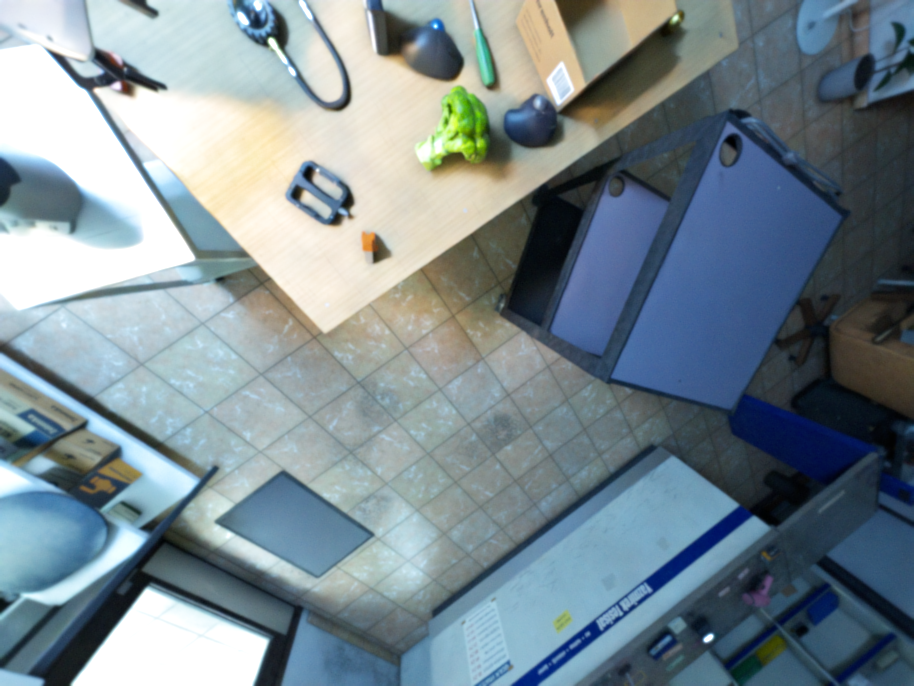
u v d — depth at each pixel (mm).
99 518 1061
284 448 1642
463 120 562
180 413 1447
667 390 838
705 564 1709
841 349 2086
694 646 1776
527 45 663
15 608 1107
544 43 623
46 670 1083
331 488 1797
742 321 834
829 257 2374
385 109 633
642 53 739
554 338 1022
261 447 1605
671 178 1777
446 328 1683
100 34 497
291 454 1663
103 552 1134
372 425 1743
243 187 609
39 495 988
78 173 603
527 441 2106
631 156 870
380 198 681
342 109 613
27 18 321
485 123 582
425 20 606
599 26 691
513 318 1402
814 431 1941
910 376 1755
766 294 827
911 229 2547
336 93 603
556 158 761
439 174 699
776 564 1737
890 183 2302
